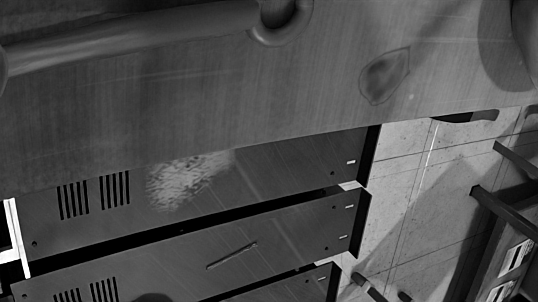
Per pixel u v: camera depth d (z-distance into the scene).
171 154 0.198
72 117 0.156
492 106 0.344
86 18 0.141
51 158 0.157
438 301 2.480
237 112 0.211
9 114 0.135
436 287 2.383
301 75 0.225
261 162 0.688
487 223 2.385
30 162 0.150
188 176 0.608
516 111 2.029
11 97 0.133
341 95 0.248
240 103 0.210
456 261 2.378
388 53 0.254
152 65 0.170
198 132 0.202
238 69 0.200
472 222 2.279
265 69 0.209
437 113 0.308
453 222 2.163
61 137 0.156
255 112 0.218
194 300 0.729
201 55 0.184
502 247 2.111
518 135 2.143
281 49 0.209
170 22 0.152
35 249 0.489
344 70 0.241
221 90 0.199
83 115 0.159
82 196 0.510
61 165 0.162
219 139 0.212
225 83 0.199
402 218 1.889
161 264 0.650
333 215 0.857
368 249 1.847
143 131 0.182
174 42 0.159
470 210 2.207
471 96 0.322
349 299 1.936
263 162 0.691
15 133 0.141
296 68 0.220
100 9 0.143
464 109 0.325
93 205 0.527
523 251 2.283
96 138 0.168
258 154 0.677
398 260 2.030
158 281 0.660
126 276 0.614
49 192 0.474
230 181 0.667
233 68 0.198
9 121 0.137
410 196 1.849
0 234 0.524
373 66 0.251
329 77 0.237
